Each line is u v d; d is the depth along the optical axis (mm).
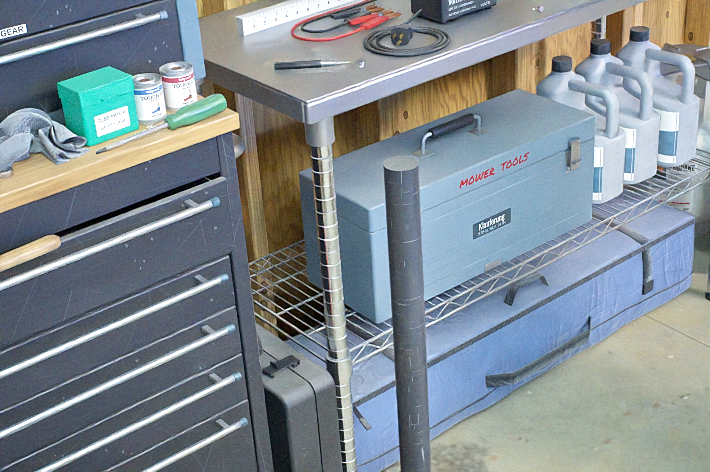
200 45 1819
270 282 2373
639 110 2613
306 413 2049
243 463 1977
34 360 1600
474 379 2487
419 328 835
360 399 2282
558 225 2448
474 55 2014
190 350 1772
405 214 789
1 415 1638
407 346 840
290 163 2637
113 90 1625
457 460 2437
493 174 2264
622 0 2220
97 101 1613
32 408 1667
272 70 1944
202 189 1700
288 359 2093
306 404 2041
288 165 2635
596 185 2538
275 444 2099
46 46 1625
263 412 1966
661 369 2675
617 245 2734
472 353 2469
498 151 2273
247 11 2241
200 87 2201
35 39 1642
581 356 2740
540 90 2552
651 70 2715
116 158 1602
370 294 2187
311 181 2218
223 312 1835
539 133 2336
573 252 2709
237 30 2142
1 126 1591
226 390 1895
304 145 2645
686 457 2400
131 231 1608
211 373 1862
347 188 2171
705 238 3194
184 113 1660
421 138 2352
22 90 1655
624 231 2776
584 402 2584
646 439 2459
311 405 2050
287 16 2163
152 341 1771
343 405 2156
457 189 2215
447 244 2251
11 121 1580
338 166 2259
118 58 1735
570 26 2149
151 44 1763
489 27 2067
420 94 2825
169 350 1791
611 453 2426
